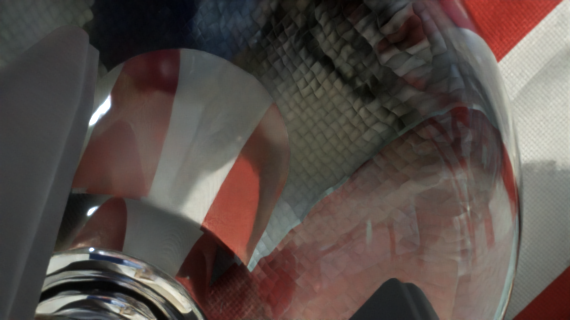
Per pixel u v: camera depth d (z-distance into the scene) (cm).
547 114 16.5
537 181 16.8
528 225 17.1
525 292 17.4
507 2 16.0
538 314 17.6
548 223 17.0
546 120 16.5
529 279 17.4
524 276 17.3
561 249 17.2
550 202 16.9
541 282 17.4
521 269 17.3
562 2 15.9
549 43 16.1
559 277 17.3
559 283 17.4
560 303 17.5
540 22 16.0
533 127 16.5
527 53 16.2
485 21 16.1
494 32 16.1
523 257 17.2
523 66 16.2
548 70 16.2
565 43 16.1
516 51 16.2
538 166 16.7
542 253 17.2
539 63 16.2
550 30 16.1
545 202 16.9
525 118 16.5
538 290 17.4
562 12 16.0
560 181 16.8
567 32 16.0
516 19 16.0
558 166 16.7
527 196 16.9
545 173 16.8
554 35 16.1
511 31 16.1
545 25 16.0
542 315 17.6
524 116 16.5
